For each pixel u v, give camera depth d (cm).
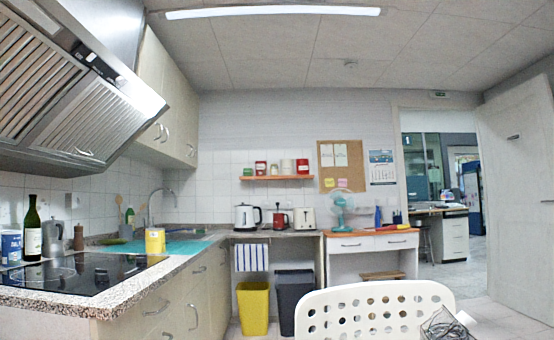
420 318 74.9
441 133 462.2
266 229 225.3
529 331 153.7
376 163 245.7
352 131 250.6
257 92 256.1
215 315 161.7
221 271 191.7
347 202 216.4
